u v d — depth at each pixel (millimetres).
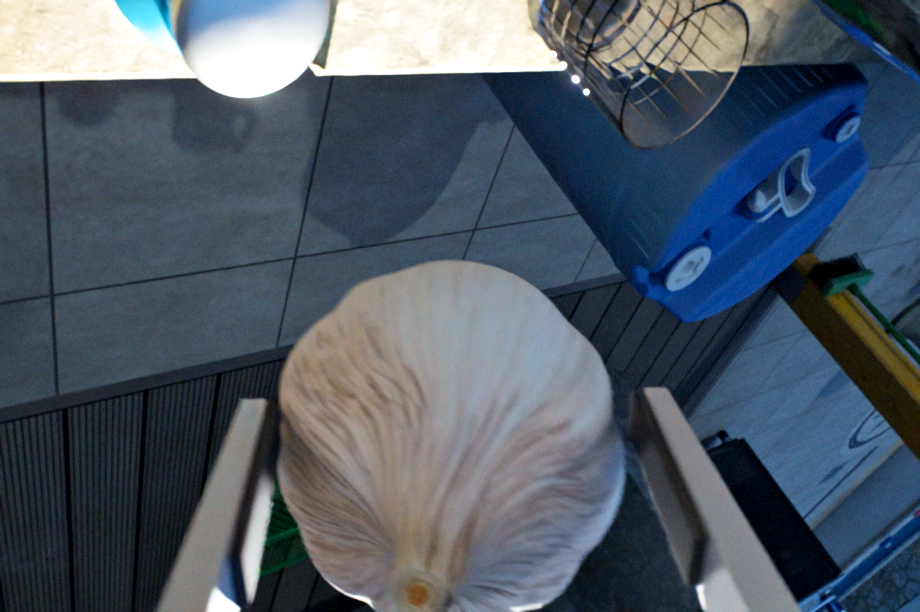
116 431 1702
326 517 123
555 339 125
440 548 110
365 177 1562
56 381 1515
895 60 485
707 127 858
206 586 95
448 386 116
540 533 121
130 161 1271
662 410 127
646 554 2426
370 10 410
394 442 116
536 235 2008
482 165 1716
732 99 854
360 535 121
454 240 1848
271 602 2750
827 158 1030
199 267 1501
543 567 125
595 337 2591
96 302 1433
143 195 1327
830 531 8653
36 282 1338
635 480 2463
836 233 3047
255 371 1805
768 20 592
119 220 1337
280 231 1545
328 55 416
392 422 117
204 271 1515
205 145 1322
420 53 446
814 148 993
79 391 1564
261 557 2452
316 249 1631
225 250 1506
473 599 124
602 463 128
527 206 1903
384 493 117
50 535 1835
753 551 100
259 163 1405
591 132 965
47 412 1563
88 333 1473
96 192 1278
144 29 268
